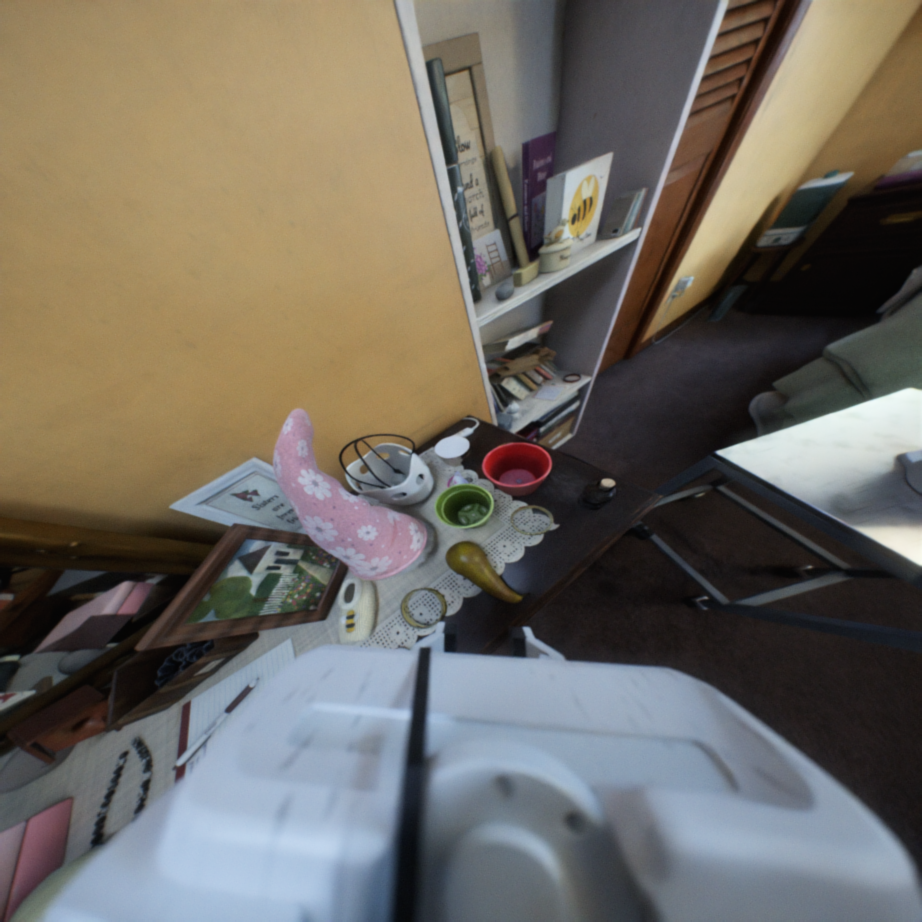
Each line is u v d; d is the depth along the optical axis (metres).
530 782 0.058
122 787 0.301
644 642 0.766
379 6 0.189
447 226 0.317
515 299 0.463
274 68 0.181
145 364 0.244
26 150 0.153
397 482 0.424
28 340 0.198
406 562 0.308
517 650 0.145
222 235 0.218
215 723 0.307
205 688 0.350
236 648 0.354
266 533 0.310
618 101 0.428
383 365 0.397
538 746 0.076
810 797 0.058
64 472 0.263
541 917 0.051
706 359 1.473
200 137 0.183
